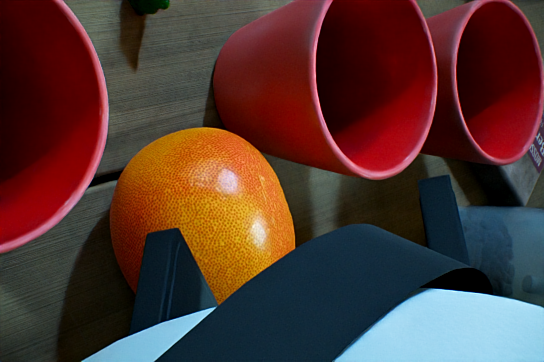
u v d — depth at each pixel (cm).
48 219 29.2
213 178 35.7
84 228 40.8
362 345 6.6
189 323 7.5
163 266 10.1
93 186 41.5
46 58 31.6
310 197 52.1
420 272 7.4
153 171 36.3
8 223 29.6
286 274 7.5
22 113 33.7
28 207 30.4
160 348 7.3
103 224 41.6
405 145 44.7
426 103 45.4
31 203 30.6
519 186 64.7
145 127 43.3
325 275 7.4
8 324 38.1
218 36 46.8
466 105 56.9
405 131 45.4
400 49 46.1
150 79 43.5
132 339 7.8
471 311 7.0
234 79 44.1
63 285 40.1
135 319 9.6
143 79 43.2
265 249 36.2
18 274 38.4
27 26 30.9
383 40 46.4
